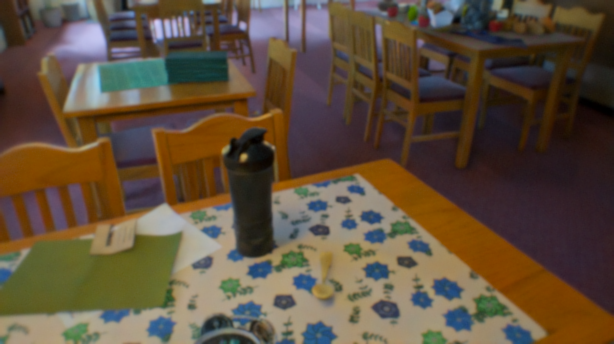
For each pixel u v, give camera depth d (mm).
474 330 714
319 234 943
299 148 3091
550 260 2026
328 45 5927
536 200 2479
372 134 3301
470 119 2670
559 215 2347
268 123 1301
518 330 714
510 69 3129
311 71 4814
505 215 2349
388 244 912
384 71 2845
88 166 1126
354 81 3315
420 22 2971
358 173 1184
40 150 1072
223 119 1243
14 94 4158
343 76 4641
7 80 4558
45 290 796
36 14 7712
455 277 824
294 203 1052
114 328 720
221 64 1886
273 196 1080
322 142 3178
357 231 952
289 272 838
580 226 2258
